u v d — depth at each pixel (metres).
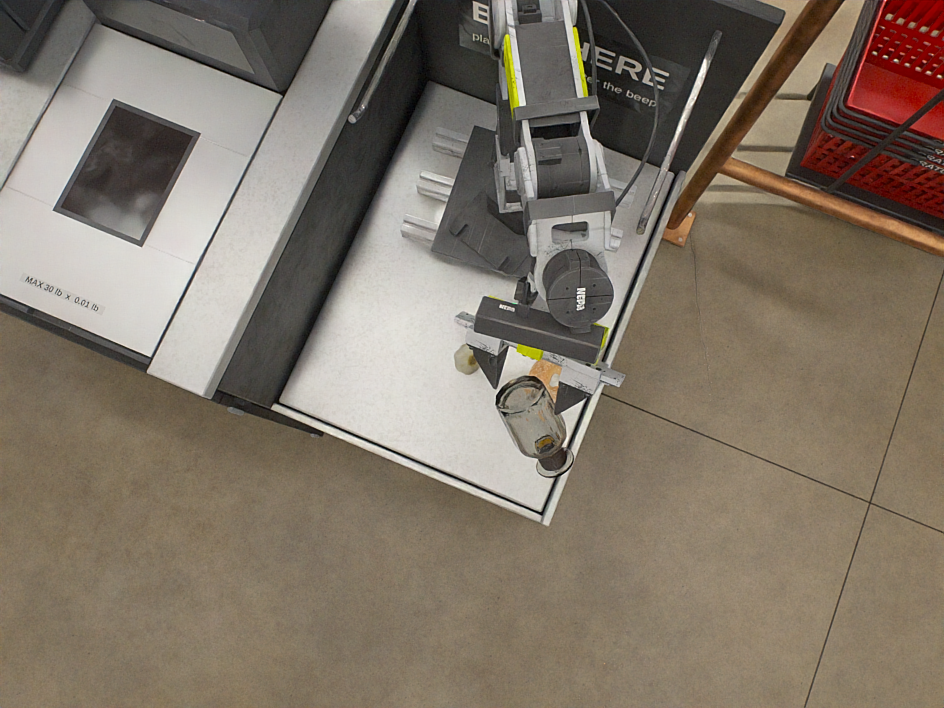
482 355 0.821
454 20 1.051
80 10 0.974
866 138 1.460
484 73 1.153
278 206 0.924
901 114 1.649
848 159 1.592
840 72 1.510
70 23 0.971
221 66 0.950
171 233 0.919
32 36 0.940
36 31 0.943
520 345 0.773
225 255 0.913
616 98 1.073
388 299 1.165
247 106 0.949
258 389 1.057
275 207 0.924
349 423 1.131
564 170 0.668
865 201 1.700
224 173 0.933
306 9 0.917
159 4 0.850
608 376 0.769
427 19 1.075
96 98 0.952
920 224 1.693
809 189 1.444
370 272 1.173
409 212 1.191
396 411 1.134
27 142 0.946
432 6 1.040
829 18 1.000
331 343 1.153
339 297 1.166
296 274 1.022
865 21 1.474
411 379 1.142
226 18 0.827
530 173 0.667
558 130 0.722
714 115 1.017
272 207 0.924
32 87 0.955
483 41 1.071
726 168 1.459
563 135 0.720
